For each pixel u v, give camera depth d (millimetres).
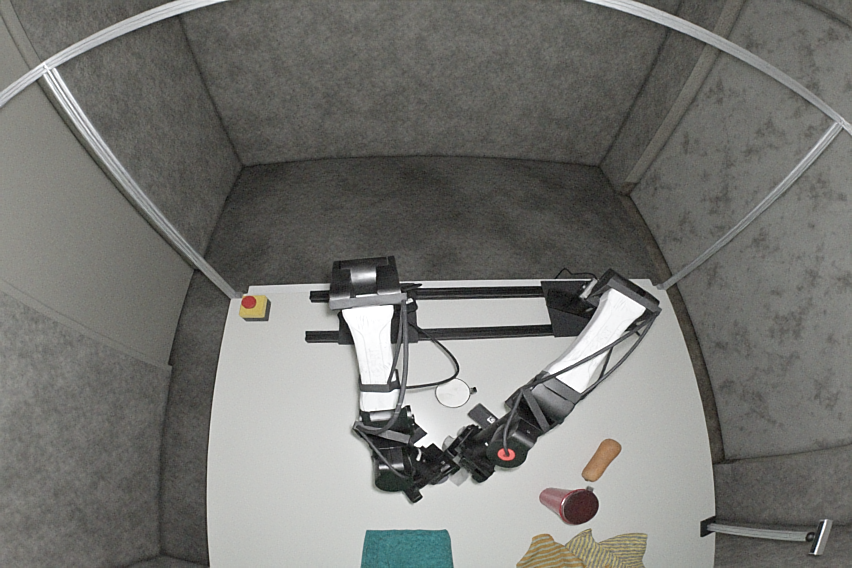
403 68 1719
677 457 693
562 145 2301
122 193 1203
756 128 1004
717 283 1517
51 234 825
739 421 1261
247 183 2307
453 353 860
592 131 2134
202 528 1172
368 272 476
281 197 2214
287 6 1231
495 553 603
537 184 2307
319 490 682
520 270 1914
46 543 493
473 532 633
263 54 1521
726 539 820
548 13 1280
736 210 1304
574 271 1917
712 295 1562
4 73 379
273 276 1881
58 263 874
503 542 617
